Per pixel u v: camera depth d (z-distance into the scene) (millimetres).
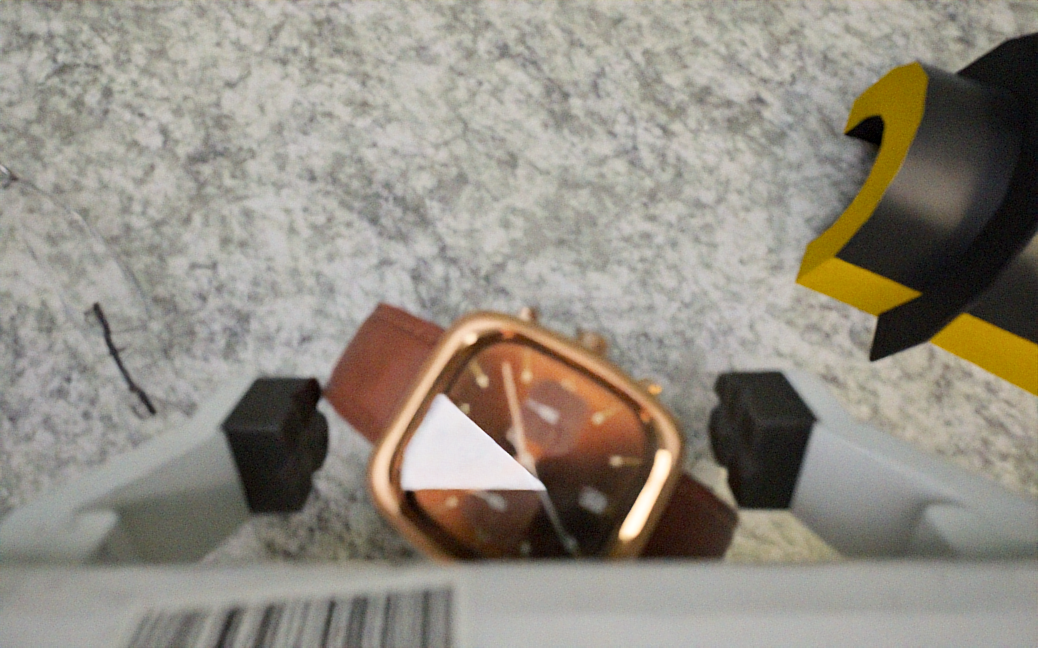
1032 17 171
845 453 77
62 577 50
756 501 88
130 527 73
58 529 64
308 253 163
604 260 161
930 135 123
